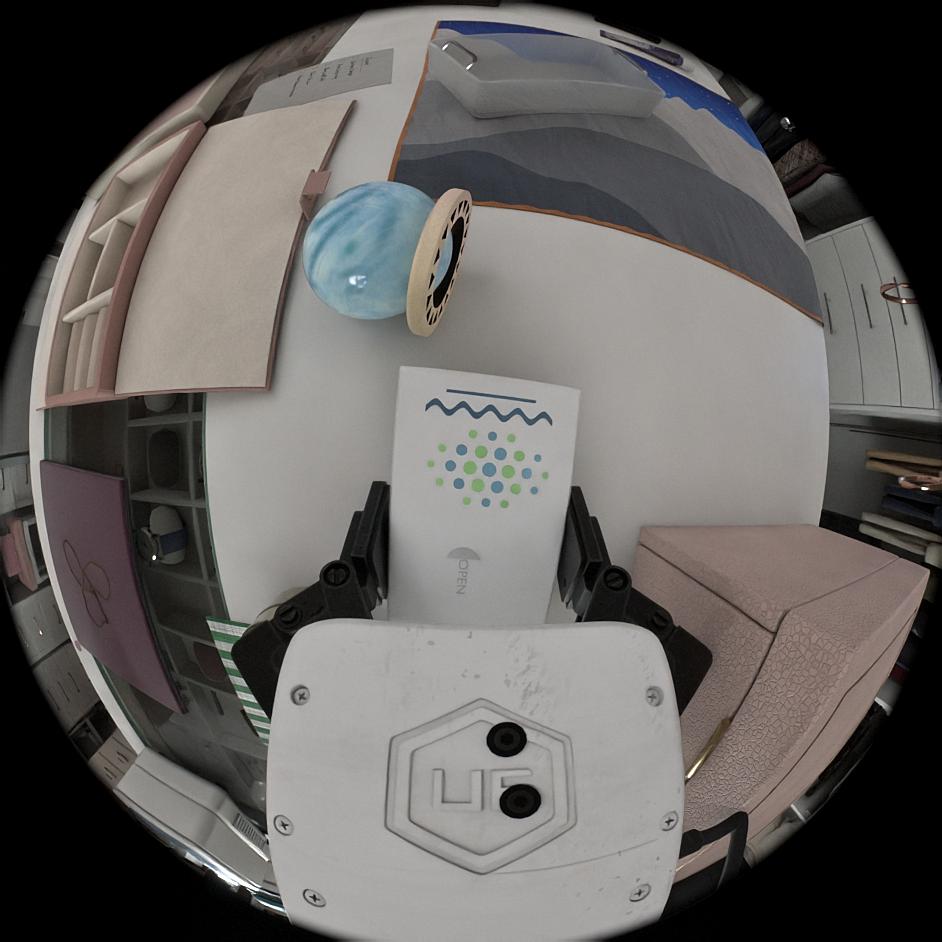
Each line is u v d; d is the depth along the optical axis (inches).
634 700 2.45
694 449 6.44
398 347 5.85
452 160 5.19
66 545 5.43
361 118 4.76
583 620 3.72
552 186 5.40
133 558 5.91
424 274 3.63
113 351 4.25
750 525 6.85
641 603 4.07
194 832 4.09
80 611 5.80
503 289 5.78
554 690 2.57
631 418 6.27
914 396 12.35
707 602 3.99
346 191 3.39
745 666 2.88
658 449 6.39
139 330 4.52
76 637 6.31
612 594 3.97
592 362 6.07
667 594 5.06
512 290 5.79
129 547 5.75
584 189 5.43
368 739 2.17
